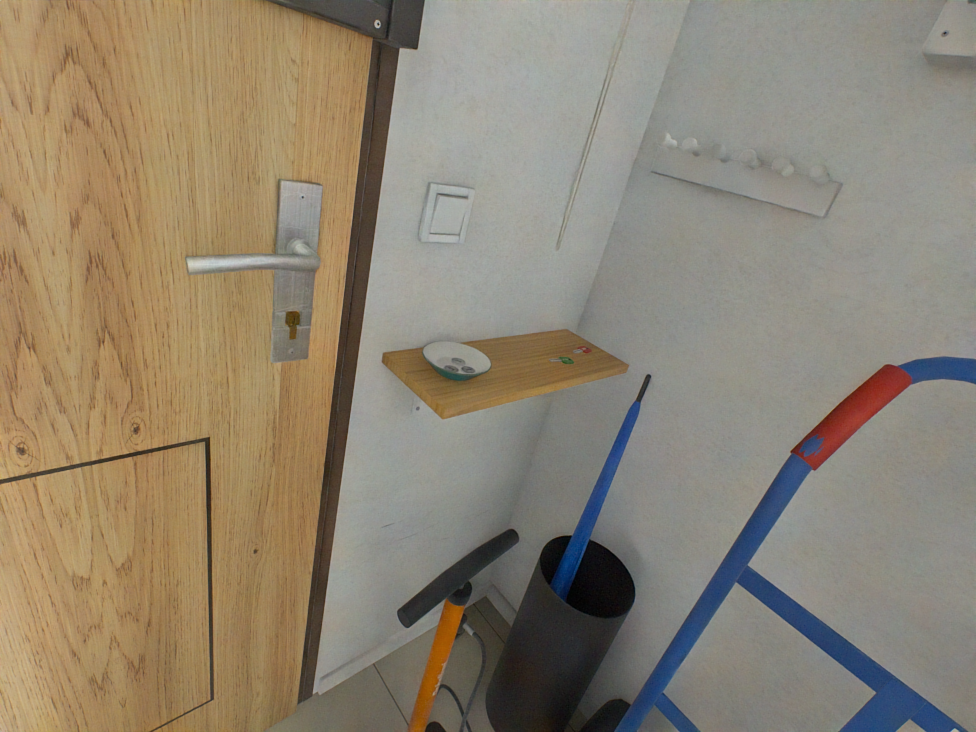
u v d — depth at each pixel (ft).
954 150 2.012
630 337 3.250
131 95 1.377
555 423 3.845
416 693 3.825
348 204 1.937
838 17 2.236
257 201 1.719
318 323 2.106
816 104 2.338
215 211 1.650
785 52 2.405
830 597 2.559
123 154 1.427
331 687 3.708
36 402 1.583
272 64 1.554
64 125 1.320
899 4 2.080
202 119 1.507
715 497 2.954
